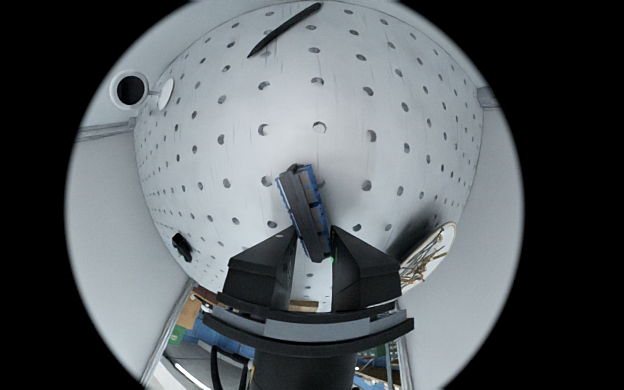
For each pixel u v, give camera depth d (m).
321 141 0.100
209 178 0.130
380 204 0.121
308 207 0.097
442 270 0.121
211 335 2.304
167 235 0.245
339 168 0.110
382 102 0.065
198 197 0.147
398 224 0.130
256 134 0.102
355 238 0.086
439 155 0.065
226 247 0.191
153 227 0.239
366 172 0.107
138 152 0.102
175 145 0.106
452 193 0.078
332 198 0.126
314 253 0.121
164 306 0.170
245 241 0.174
